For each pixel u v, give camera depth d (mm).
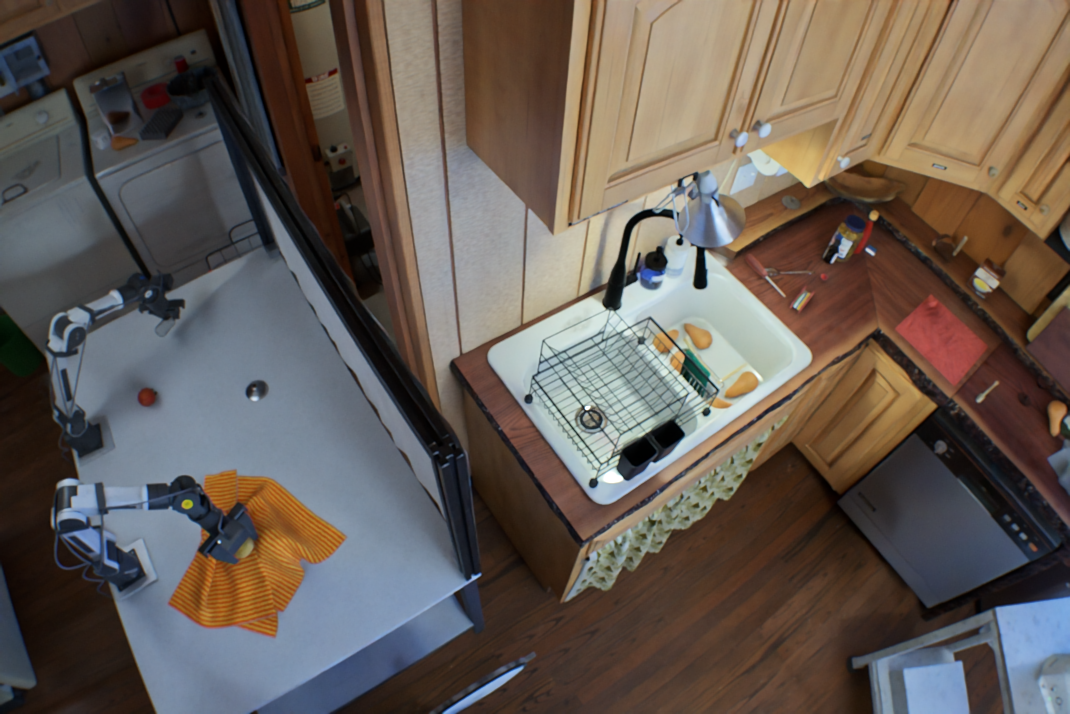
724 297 1972
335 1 905
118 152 2284
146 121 2417
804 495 2511
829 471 2365
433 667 2056
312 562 1429
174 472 1556
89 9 2310
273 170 1264
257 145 1317
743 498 2498
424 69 1001
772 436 2177
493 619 2174
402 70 977
